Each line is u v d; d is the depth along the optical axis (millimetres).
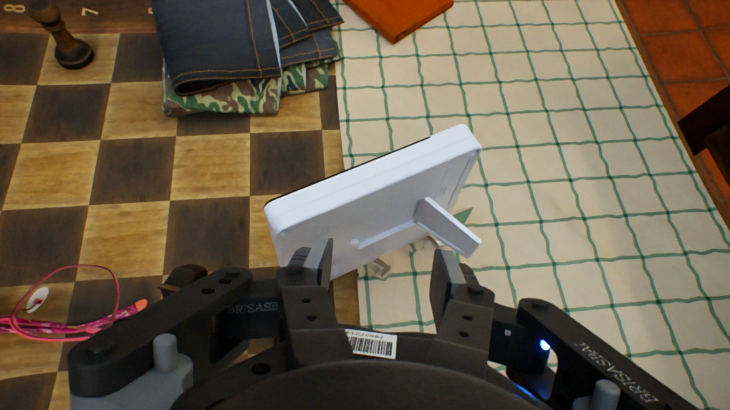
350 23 393
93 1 389
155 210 307
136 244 295
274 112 344
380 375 57
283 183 321
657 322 290
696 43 1482
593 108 366
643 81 382
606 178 336
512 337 140
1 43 362
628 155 347
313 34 363
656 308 294
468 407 54
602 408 103
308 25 361
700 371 278
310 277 146
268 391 58
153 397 98
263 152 332
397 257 299
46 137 327
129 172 318
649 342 284
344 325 123
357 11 393
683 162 347
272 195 317
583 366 114
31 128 330
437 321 167
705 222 324
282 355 106
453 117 354
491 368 109
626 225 320
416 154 219
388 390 54
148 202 309
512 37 396
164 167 322
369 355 109
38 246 291
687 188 336
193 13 341
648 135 356
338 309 284
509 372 145
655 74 1416
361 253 274
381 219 252
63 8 383
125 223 301
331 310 116
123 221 302
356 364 60
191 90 326
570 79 378
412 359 109
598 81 379
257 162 328
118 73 357
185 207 309
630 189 333
